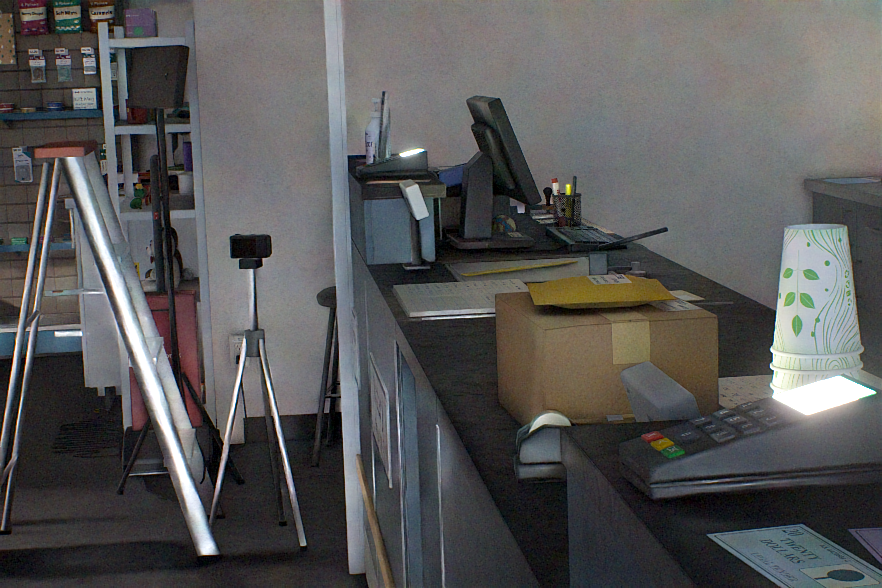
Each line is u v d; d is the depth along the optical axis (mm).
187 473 5055
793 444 1197
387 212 4144
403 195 4115
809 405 1223
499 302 2396
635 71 6583
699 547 1082
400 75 6488
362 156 5341
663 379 1548
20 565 5100
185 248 7292
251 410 6596
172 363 5752
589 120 6589
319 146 6490
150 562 5078
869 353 6174
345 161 4731
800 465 1200
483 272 3878
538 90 6552
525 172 4279
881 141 6725
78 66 8967
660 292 2269
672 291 3509
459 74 6512
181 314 6228
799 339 1495
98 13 8865
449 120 6531
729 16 6595
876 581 999
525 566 1698
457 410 2426
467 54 6505
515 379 2304
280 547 5182
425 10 6466
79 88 8817
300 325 6573
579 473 1363
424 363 2803
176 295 6229
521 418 2287
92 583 4895
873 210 6060
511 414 2357
